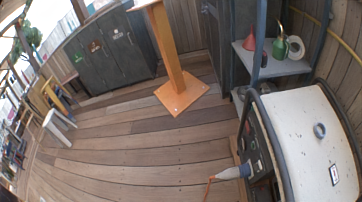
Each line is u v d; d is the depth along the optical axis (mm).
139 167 894
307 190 188
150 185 796
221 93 1131
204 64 1506
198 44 1682
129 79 1468
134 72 1403
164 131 1052
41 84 1551
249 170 498
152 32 1517
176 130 1034
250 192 529
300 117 314
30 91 1303
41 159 1140
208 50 1581
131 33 1070
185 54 1753
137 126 1146
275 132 322
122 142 1068
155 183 800
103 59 1225
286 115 334
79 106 1594
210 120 1023
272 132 295
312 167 215
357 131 172
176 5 1287
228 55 831
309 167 220
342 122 283
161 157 916
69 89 2029
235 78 977
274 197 499
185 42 1653
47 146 1301
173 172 829
